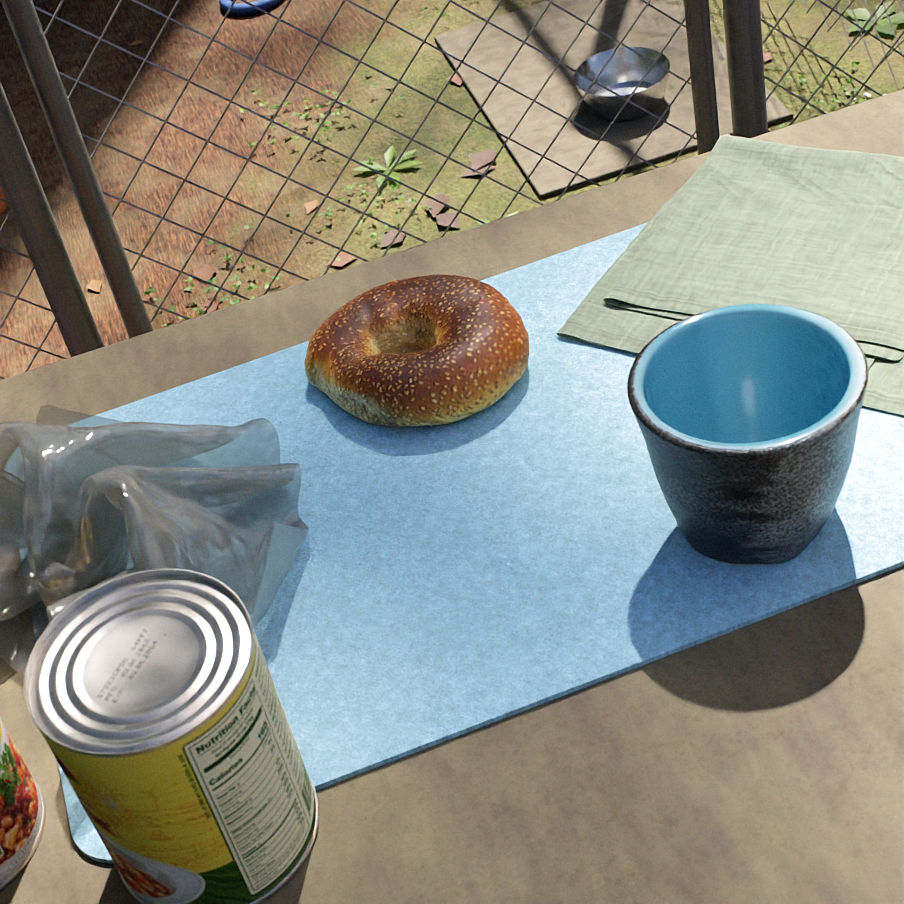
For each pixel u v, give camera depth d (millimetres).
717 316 659
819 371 653
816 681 610
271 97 3245
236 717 527
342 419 773
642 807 583
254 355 828
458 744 620
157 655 540
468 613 665
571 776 599
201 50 3457
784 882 550
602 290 804
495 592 671
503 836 585
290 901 582
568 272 826
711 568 658
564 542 685
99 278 2871
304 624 678
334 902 578
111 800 533
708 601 646
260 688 540
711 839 568
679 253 812
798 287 775
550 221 867
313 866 591
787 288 776
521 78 3094
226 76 3347
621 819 581
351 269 869
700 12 2163
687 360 665
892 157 836
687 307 779
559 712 622
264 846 568
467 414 749
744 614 637
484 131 2996
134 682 533
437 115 3071
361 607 679
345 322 788
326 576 696
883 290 763
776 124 2831
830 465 615
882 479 677
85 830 619
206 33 3512
